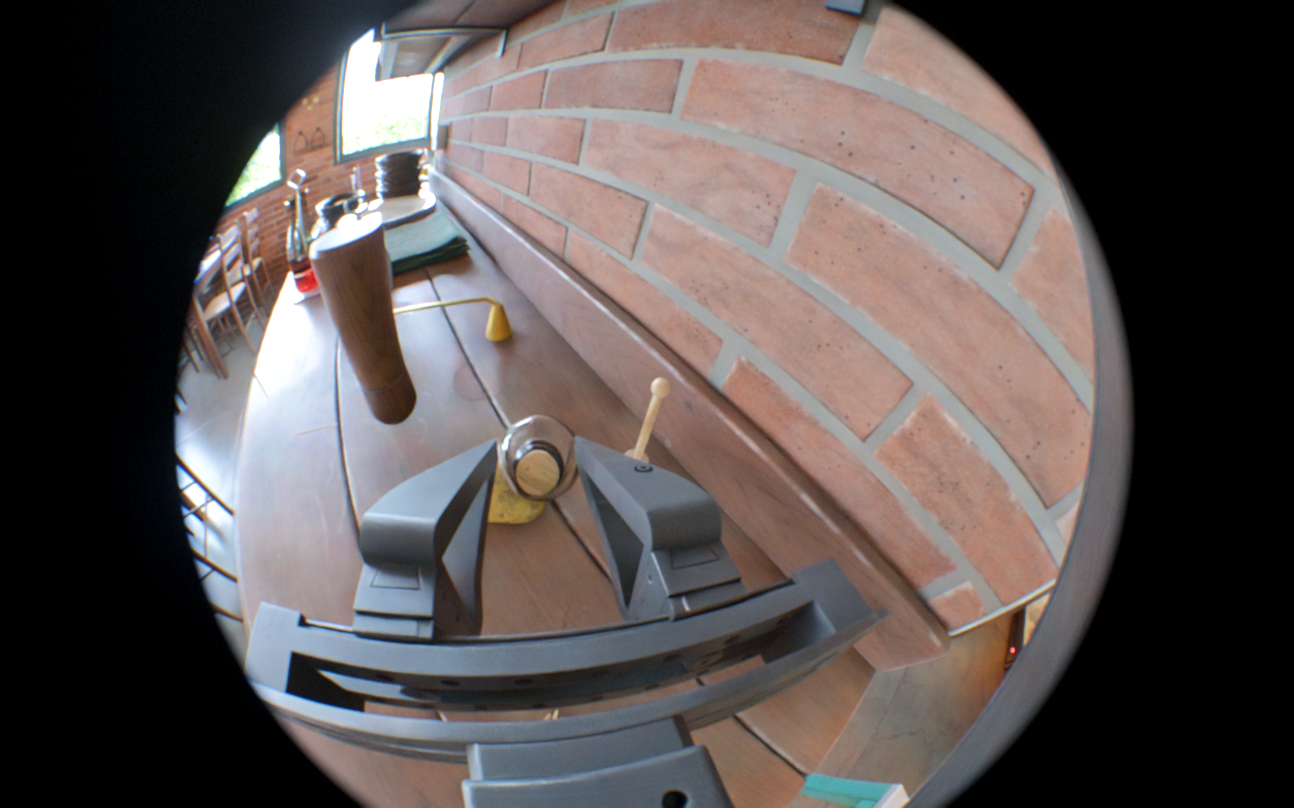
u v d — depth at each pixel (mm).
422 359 310
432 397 282
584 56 204
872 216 132
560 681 51
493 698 54
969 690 829
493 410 294
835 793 200
